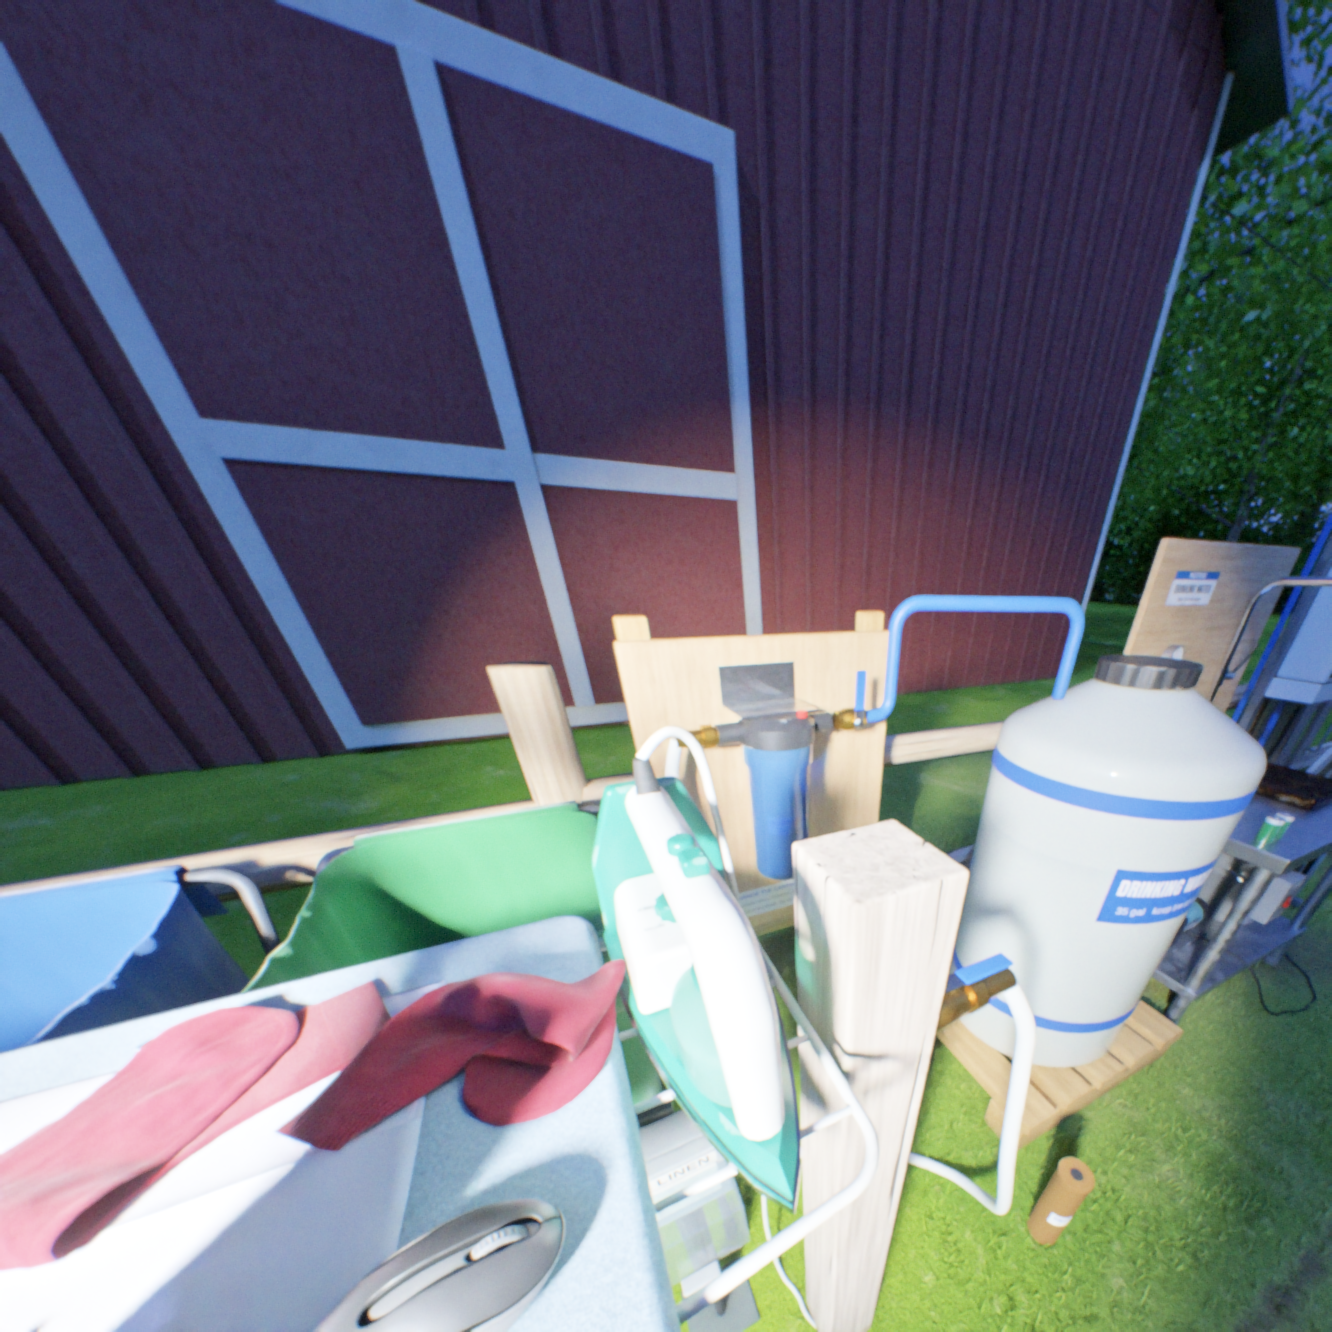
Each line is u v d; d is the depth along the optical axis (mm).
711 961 212
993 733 1352
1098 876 872
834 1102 407
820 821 1041
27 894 563
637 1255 217
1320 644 1523
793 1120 273
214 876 634
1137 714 808
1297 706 1699
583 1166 248
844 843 337
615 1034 330
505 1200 220
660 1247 227
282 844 762
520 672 762
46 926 573
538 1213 211
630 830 361
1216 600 1318
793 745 765
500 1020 311
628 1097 290
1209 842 832
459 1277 185
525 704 788
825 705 908
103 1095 270
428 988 349
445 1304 179
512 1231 201
